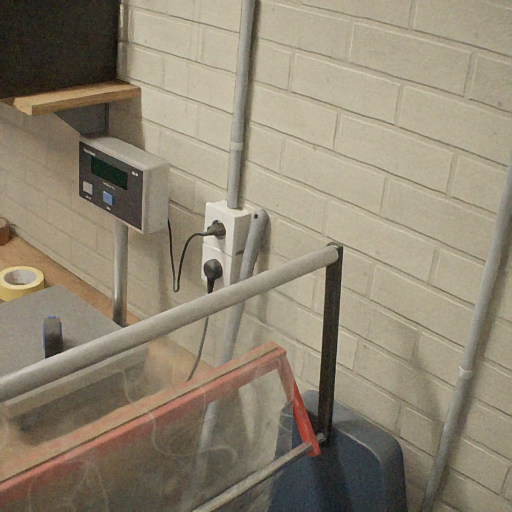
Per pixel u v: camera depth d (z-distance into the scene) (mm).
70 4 1472
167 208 1508
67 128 1832
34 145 1963
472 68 1066
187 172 1563
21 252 2062
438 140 1139
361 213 1281
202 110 1483
